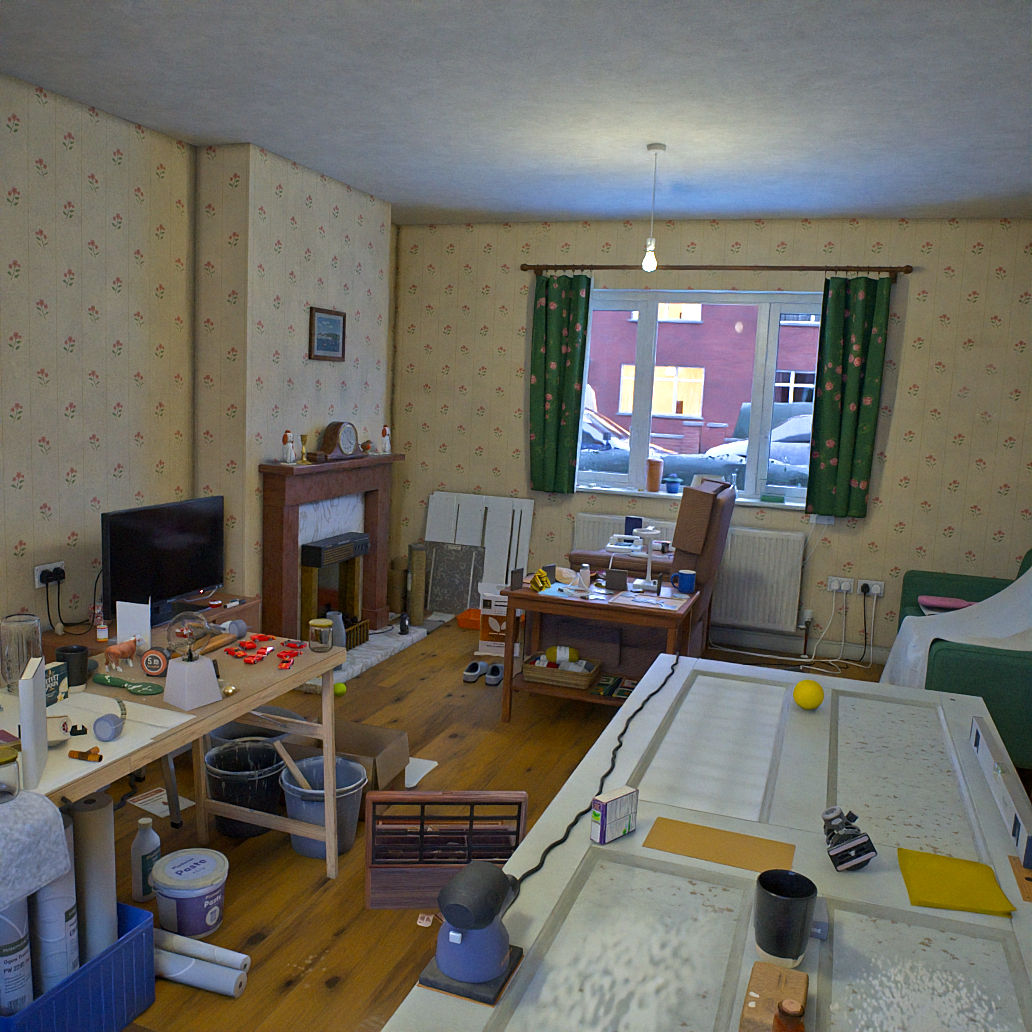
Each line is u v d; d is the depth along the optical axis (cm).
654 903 131.3
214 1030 210.5
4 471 339.5
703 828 152.5
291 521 451.7
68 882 195.5
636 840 147.7
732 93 315.3
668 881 137.5
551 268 571.3
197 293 430.8
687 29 261.1
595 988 111.6
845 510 523.9
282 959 238.8
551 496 599.8
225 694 223.3
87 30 279.0
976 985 113.9
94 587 387.9
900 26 249.3
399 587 643.8
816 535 544.9
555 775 363.9
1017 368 497.4
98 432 382.3
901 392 519.6
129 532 364.1
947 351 508.8
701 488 450.6
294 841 293.4
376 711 425.7
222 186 419.5
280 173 435.9
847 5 238.2
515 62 295.6
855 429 525.4
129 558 365.4
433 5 252.7
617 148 396.2
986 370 502.9
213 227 423.6
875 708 220.0
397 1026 101.6
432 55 292.4
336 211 486.2
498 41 277.9
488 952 107.8
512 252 590.2
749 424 565.8
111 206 376.8
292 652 257.5
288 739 328.9
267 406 444.2
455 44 281.9
